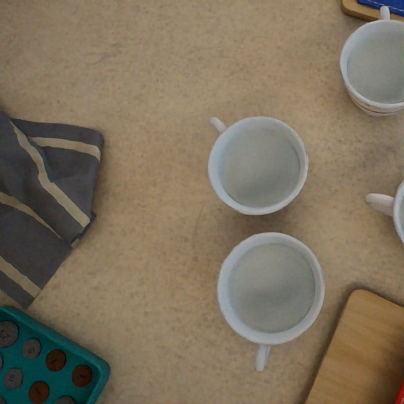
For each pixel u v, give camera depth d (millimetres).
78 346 458
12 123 515
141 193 499
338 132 506
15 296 477
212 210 491
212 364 452
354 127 506
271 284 455
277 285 454
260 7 550
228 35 542
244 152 476
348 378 430
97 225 493
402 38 463
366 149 499
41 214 482
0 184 508
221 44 540
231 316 392
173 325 463
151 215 492
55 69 542
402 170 492
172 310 467
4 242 491
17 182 490
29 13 563
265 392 443
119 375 453
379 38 471
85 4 563
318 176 494
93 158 493
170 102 524
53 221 475
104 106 527
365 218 481
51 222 477
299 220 483
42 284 478
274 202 468
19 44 553
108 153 513
